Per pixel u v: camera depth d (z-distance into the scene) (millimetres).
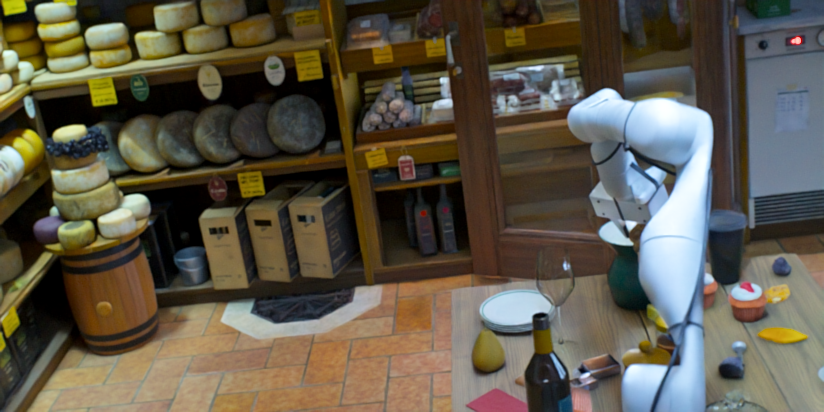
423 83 4536
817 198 4151
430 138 4160
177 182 4236
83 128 3913
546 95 4478
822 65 3933
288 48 4016
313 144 4202
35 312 4431
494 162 4007
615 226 2302
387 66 4104
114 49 4118
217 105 4228
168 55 4160
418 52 4078
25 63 4136
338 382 3657
